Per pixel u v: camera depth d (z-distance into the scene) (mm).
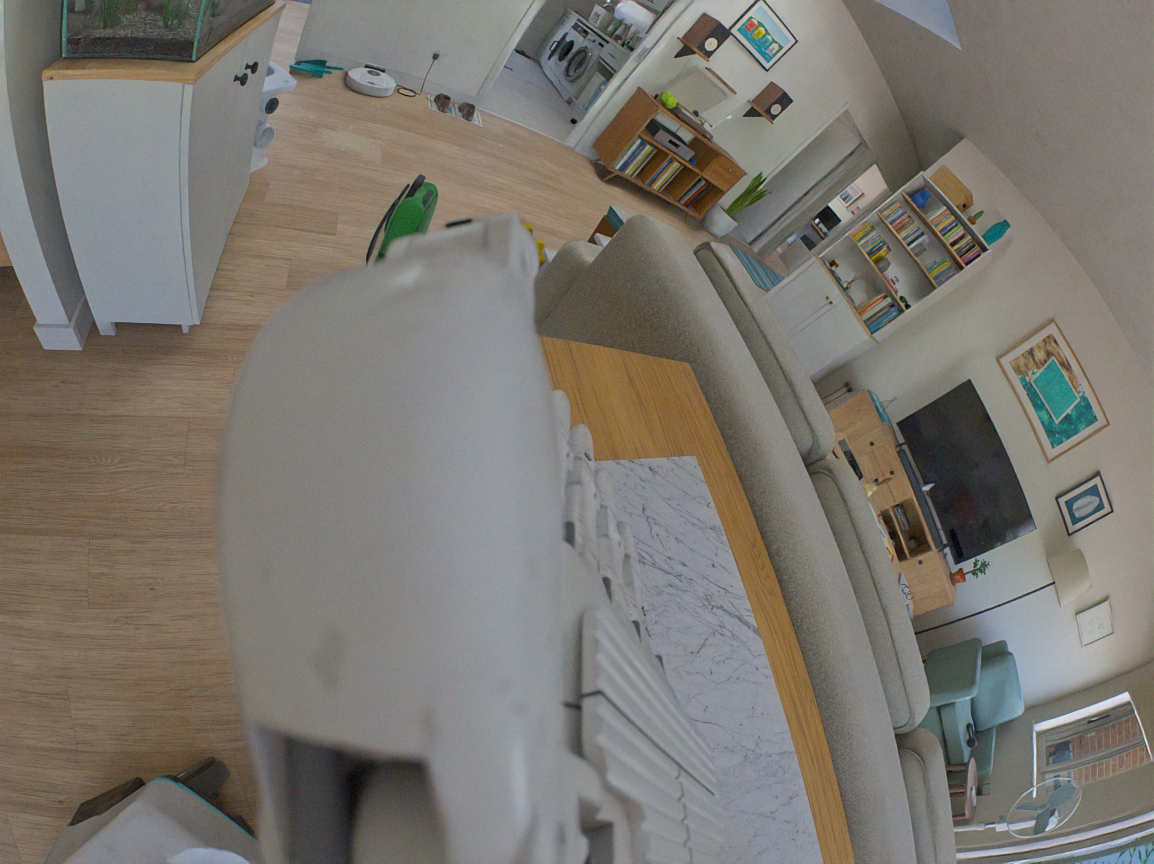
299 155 1379
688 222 3829
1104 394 1525
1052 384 1864
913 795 436
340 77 1852
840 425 2976
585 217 2513
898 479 2582
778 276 5103
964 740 1526
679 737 66
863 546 628
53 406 521
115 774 314
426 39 1947
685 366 668
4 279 439
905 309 2651
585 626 56
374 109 1862
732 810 311
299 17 2012
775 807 337
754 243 4991
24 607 326
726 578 479
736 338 761
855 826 384
